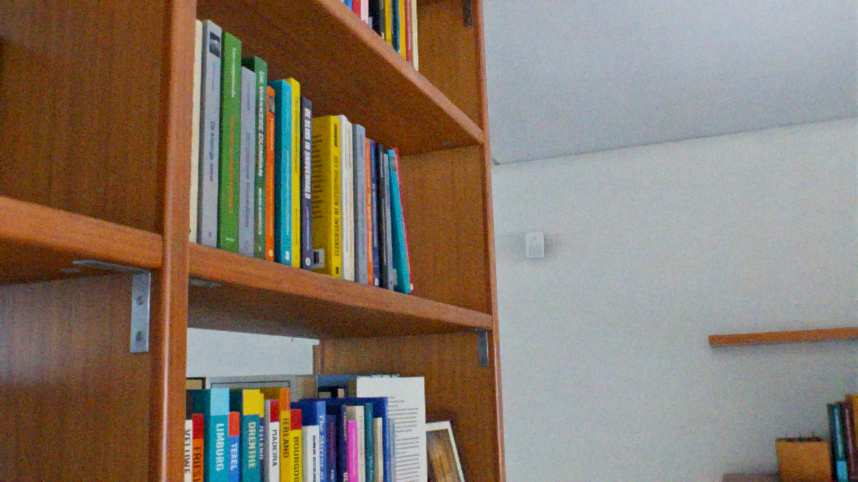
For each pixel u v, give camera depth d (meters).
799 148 2.380
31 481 0.590
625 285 2.513
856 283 2.260
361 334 1.324
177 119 0.601
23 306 0.622
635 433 2.427
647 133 2.437
